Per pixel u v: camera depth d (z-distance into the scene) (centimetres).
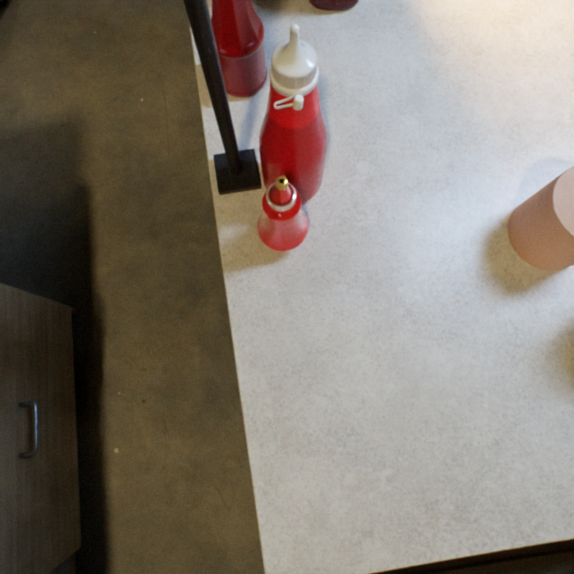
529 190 58.4
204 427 123.8
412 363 53.3
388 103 61.8
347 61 63.6
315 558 48.5
